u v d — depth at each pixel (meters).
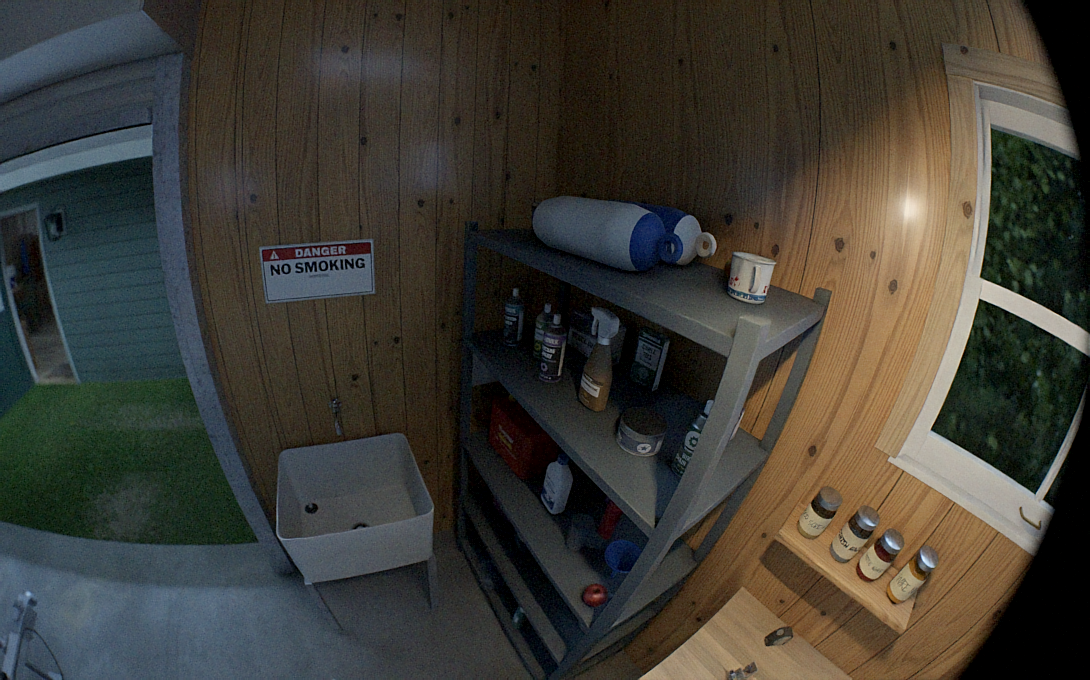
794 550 0.427
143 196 2.399
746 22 0.562
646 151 0.972
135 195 2.358
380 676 0.935
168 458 1.926
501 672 0.989
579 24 1.121
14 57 0.260
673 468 0.624
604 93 1.089
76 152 1.751
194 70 0.799
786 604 0.472
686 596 0.803
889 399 0.372
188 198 0.910
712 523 0.775
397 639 1.133
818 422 0.530
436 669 0.999
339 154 1.085
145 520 1.376
